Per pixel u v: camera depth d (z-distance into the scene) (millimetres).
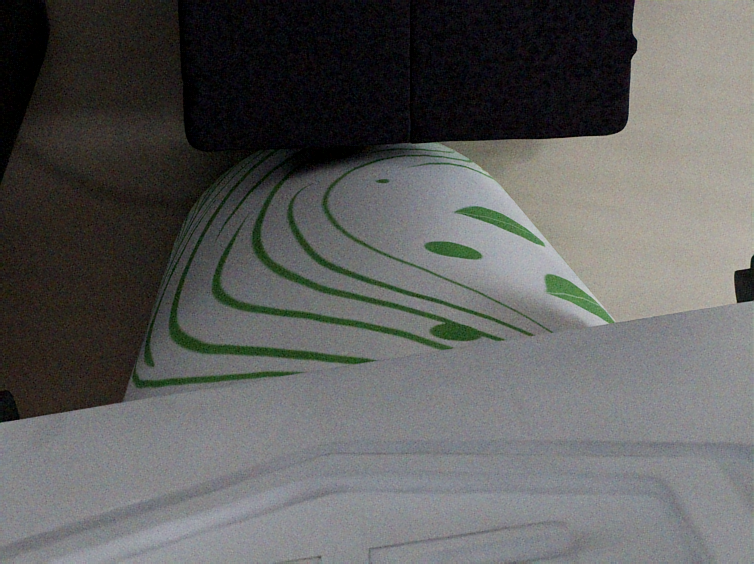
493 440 84
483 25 218
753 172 257
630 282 263
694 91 250
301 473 84
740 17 245
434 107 222
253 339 175
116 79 242
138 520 81
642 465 77
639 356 95
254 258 200
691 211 259
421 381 98
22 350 260
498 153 252
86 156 247
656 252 261
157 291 258
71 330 259
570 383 92
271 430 93
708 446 78
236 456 89
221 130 221
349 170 225
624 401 87
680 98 250
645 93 249
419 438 86
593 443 81
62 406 265
